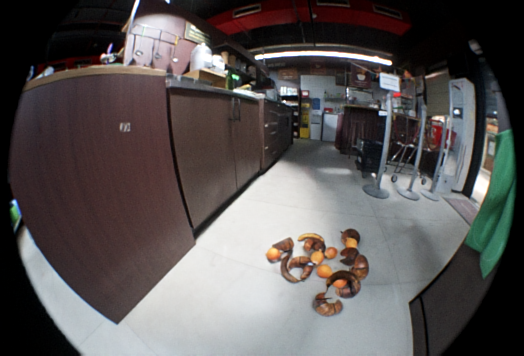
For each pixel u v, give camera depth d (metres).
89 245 0.231
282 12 1.749
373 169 1.623
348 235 0.729
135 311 0.314
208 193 0.876
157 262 0.508
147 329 0.262
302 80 4.329
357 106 2.172
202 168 0.802
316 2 1.392
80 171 0.222
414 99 2.224
